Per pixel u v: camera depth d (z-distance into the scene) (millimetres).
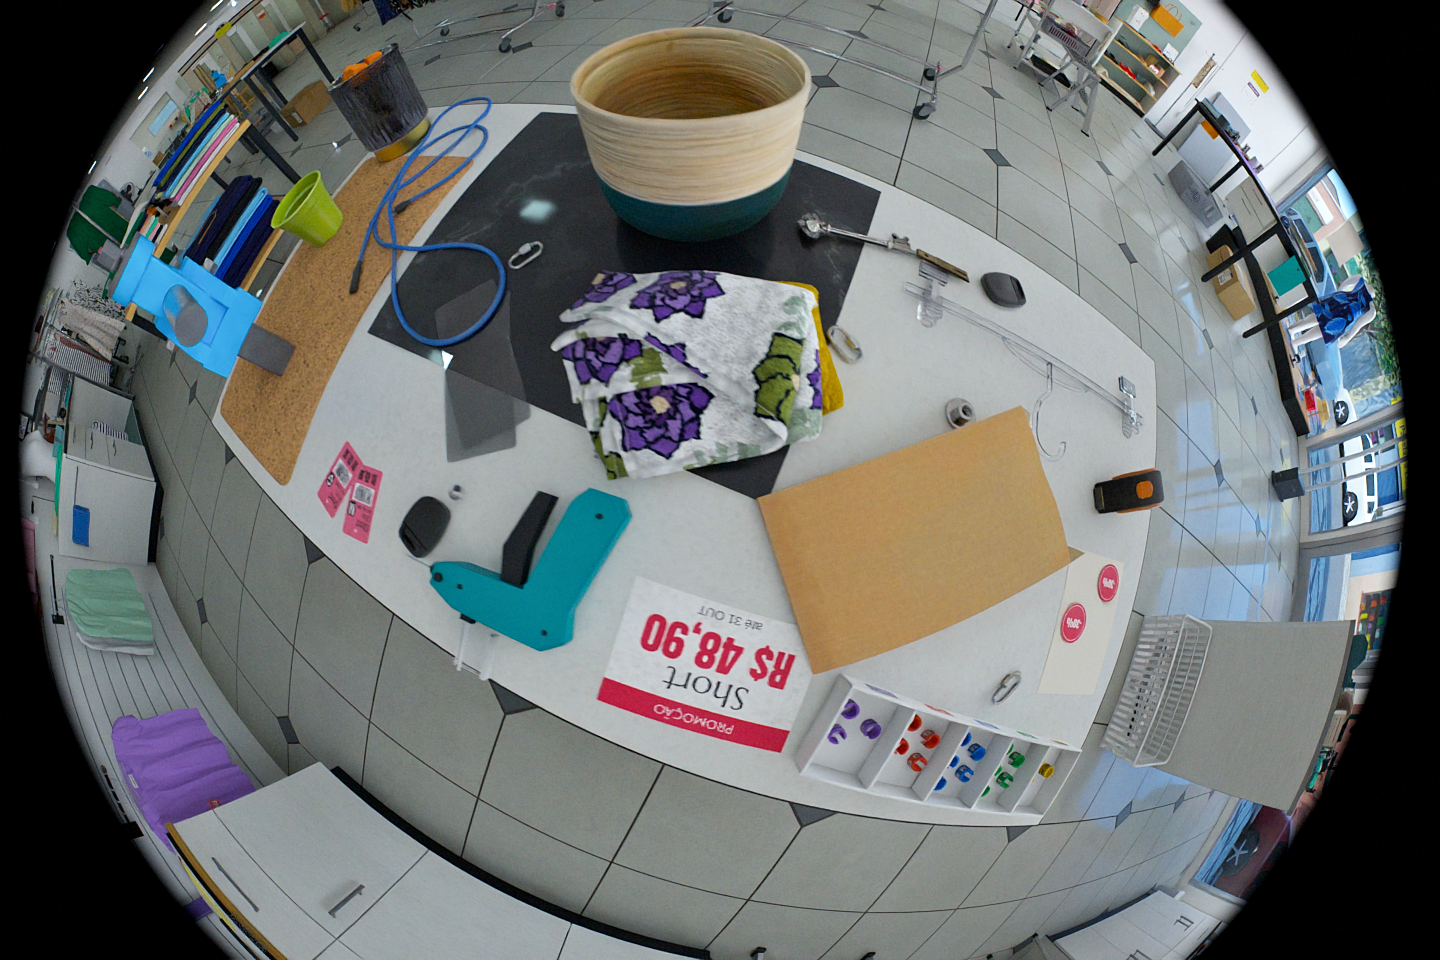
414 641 881
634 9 1416
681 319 270
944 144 1203
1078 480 322
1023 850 754
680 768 279
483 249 348
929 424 329
